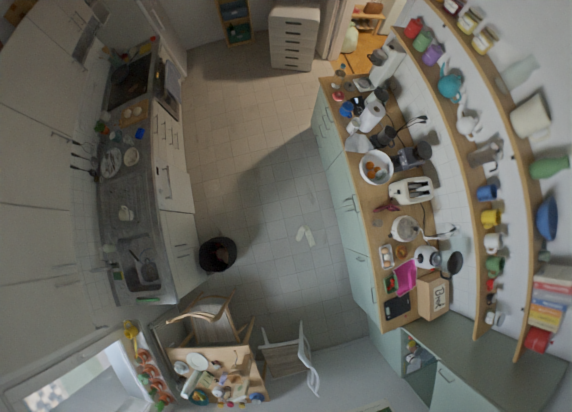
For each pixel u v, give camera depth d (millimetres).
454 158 972
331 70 2391
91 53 1088
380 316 1225
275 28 1694
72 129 785
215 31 2291
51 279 519
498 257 635
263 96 2348
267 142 2284
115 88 1430
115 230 1295
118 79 1436
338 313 2082
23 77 326
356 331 2053
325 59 2413
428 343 902
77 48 701
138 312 1428
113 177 1338
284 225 2189
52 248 576
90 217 1172
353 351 1831
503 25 296
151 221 1298
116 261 1266
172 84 1773
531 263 382
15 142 370
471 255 925
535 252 379
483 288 694
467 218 946
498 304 663
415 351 1065
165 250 1305
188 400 1309
